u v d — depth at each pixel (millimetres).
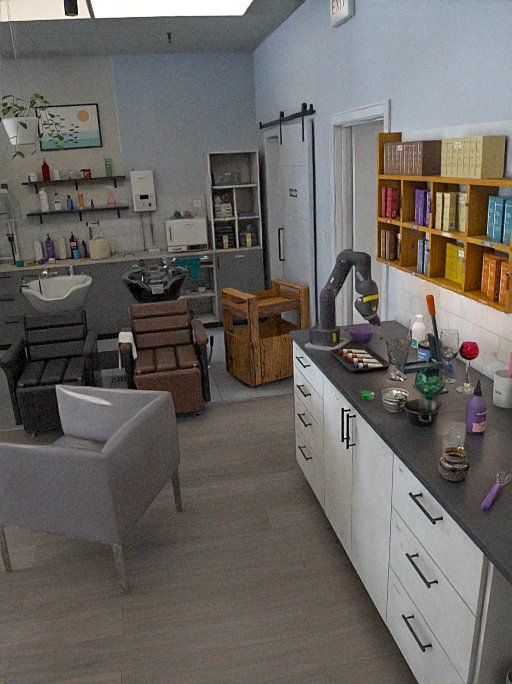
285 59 4845
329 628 2271
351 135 3890
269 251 6302
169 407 2857
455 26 2289
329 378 2483
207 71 6019
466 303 2462
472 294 2186
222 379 4977
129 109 5977
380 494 2065
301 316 4751
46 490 2409
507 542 1355
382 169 2913
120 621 2357
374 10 3017
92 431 2922
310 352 2774
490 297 2085
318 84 4076
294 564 2655
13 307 5943
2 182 5889
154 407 2718
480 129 2207
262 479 3389
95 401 2927
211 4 4074
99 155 6054
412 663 1915
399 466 1866
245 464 3567
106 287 6081
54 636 2286
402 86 2818
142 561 2724
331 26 3556
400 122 2890
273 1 4112
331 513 2743
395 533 1959
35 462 2377
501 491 1563
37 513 2470
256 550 2767
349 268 2813
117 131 6019
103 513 2365
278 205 6114
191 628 2306
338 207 4019
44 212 6006
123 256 6171
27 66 5651
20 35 4621
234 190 6090
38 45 5059
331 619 2316
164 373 3991
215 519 3028
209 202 6156
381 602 2168
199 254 6167
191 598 2472
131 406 2861
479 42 2145
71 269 4876
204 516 3058
